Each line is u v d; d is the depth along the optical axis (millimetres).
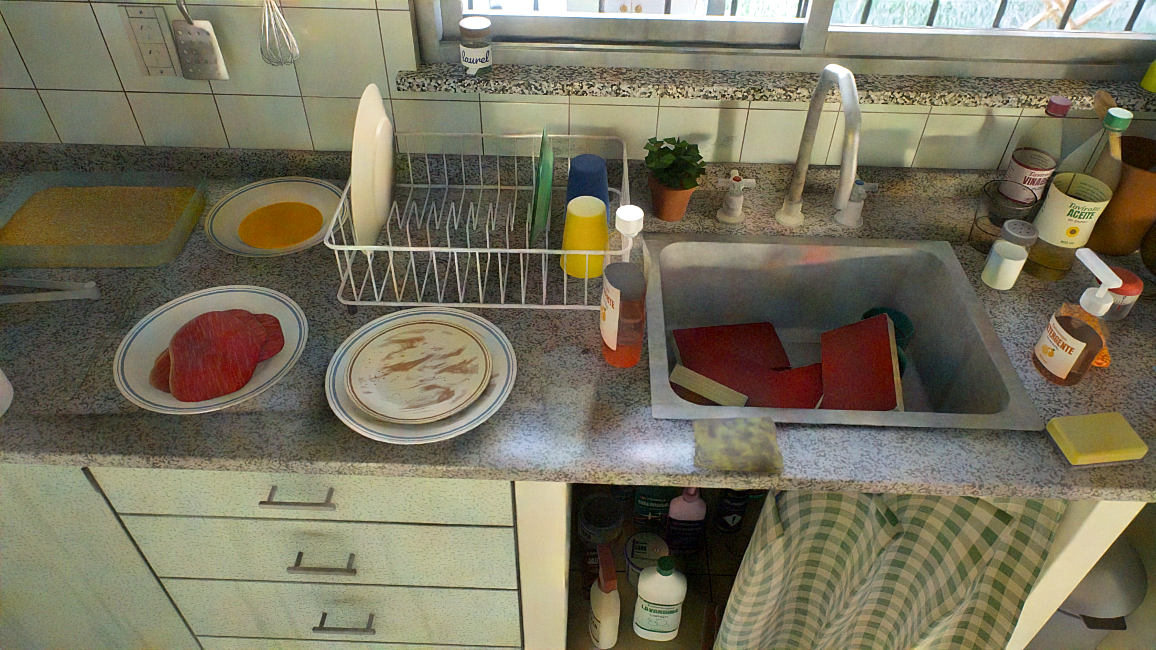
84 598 1287
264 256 1206
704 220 1359
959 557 1110
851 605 1157
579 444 999
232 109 1369
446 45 1327
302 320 1127
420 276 1237
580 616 1698
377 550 1165
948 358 1242
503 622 1299
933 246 1310
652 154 1297
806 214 1376
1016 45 1296
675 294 1376
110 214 1305
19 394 1046
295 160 1410
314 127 1387
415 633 1333
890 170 1391
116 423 1013
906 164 1401
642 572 1562
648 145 1294
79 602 1296
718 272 1345
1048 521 1093
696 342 1352
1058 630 1476
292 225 1302
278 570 1211
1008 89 1293
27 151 1414
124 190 1357
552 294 1210
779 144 1382
